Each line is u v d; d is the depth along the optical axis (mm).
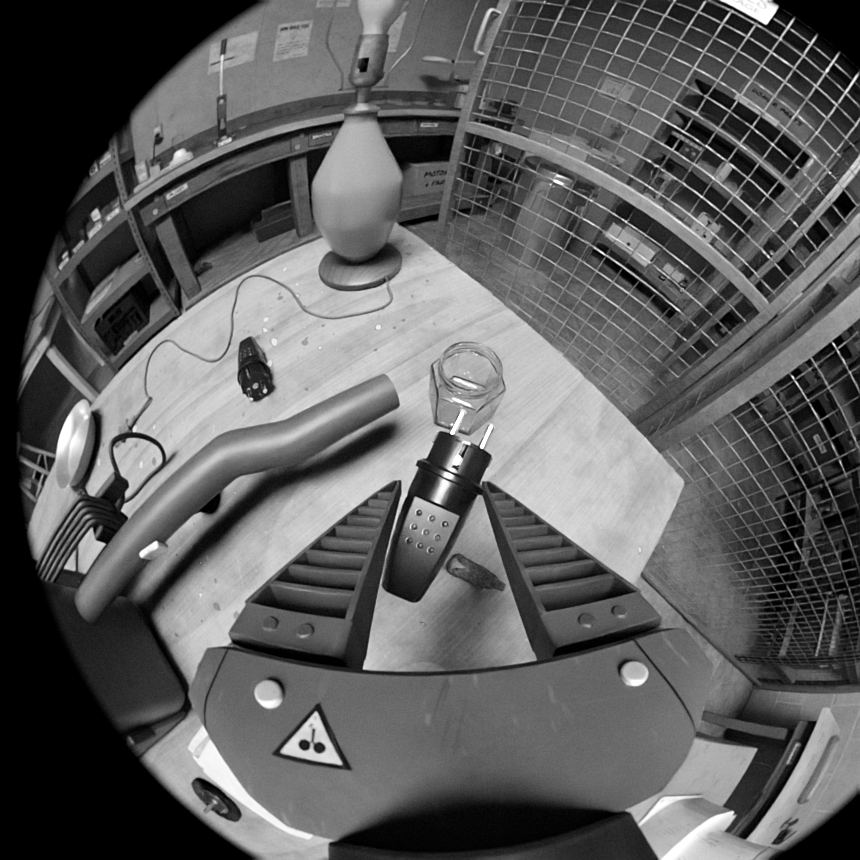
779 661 737
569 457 343
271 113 551
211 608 144
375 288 368
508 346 390
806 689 590
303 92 575
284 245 1053
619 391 1530
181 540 155
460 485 141
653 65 801
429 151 1675
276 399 259
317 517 229
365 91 140
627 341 1773
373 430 284
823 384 1431
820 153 526
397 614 216
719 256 430
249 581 176
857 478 974
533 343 407
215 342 251
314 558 78
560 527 301
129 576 60
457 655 214
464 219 1922
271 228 997
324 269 336
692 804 101
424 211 1592
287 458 162
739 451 1721
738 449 1726
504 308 423
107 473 112
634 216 1928
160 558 131
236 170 495
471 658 216
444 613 230
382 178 237
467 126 449
